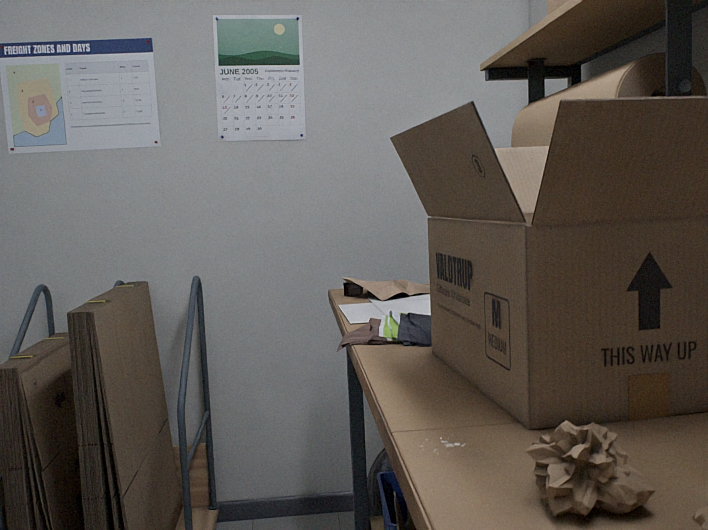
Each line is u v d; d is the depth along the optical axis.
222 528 2.362
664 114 0.647
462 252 0.909
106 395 1.668
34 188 2.261
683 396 0.746
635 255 0.722
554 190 0.679
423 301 1.610
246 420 2.398
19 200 2.261
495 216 0.775
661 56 1.186
